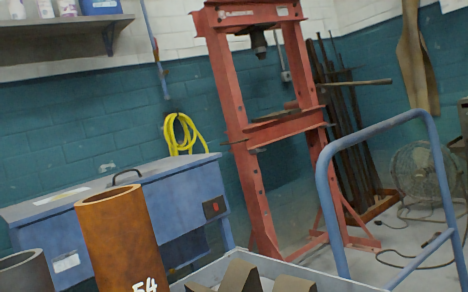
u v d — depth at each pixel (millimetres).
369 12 3005
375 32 3009
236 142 1988
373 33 3024
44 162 1821
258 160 2612
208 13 1959
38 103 1824
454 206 2691
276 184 2696
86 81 1965
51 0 1894
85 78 1960
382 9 2915
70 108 1909
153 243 402
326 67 2988
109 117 2021
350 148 3007
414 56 2694
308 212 2867
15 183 1744
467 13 2477
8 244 1709
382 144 3212
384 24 2935
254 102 2629
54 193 1662
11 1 1651
